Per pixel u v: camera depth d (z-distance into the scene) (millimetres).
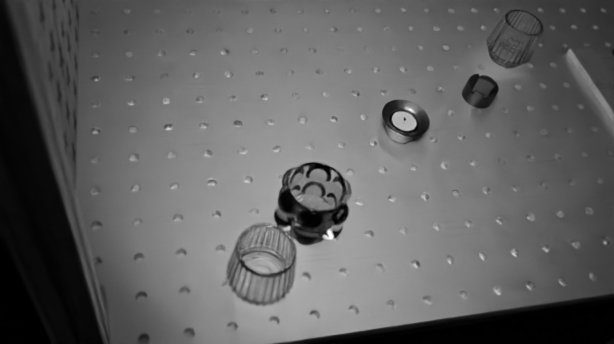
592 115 1006
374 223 798
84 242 470
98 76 878
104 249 711
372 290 736
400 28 1065
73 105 790
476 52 1058
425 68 1009
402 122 886
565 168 919
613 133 987
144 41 938
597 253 829
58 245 418
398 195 834
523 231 831
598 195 896
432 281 758
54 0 679
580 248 829
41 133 324
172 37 954
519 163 910
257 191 798
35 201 386
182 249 729
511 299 761
